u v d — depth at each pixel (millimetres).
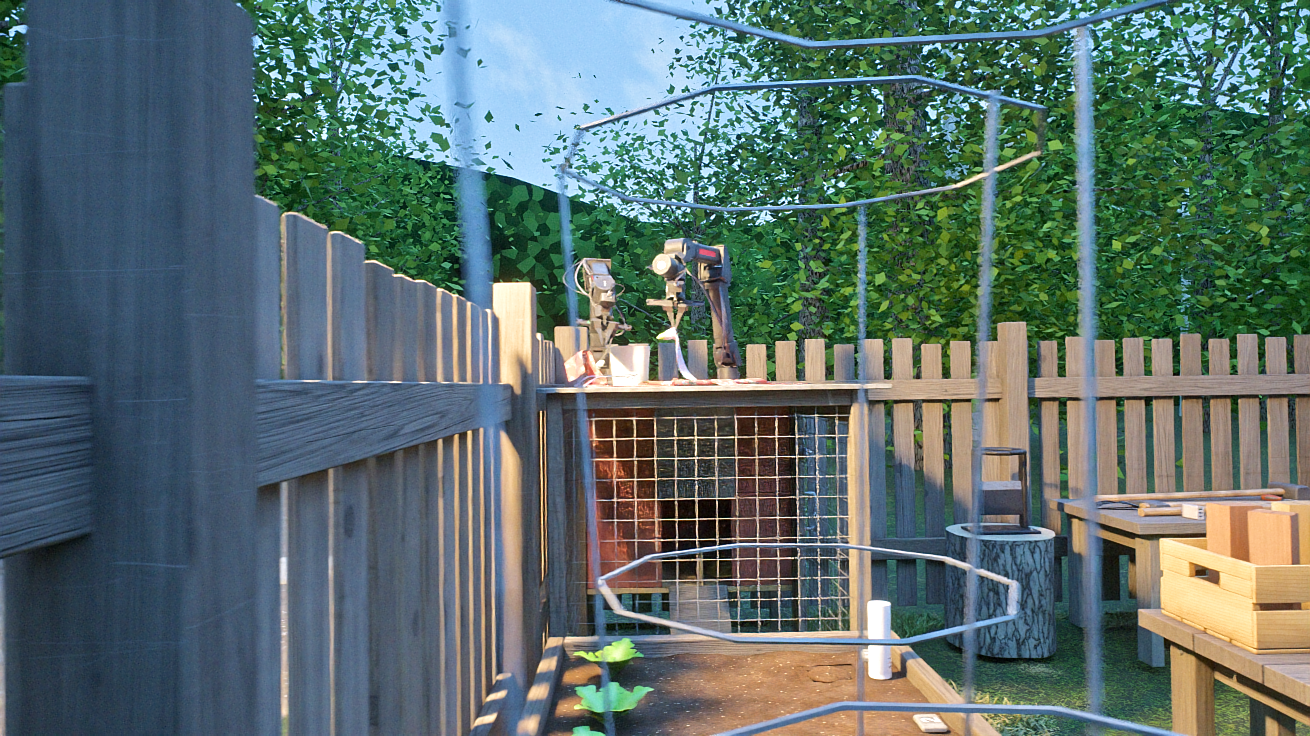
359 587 1010
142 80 463
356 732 992
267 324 768
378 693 1085
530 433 1985
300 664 837
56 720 456
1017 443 3552
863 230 703
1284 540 1705
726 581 3014
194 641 464
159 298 461
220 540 495
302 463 744
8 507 396
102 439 459
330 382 818
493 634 1955
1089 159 351
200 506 472
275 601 777
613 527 2938
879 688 1714
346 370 975
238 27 526
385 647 1110
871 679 1761
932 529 3626
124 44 463
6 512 395
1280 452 3671
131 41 463
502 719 1795
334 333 965
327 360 915
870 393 3589
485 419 215
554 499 2075
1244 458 3666
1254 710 1942
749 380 2452
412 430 1109
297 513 838
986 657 3166
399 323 1216
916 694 1670
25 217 465
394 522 1158
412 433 1109
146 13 463
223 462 499
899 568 3620
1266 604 1727
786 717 334
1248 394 3633
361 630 1015
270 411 681
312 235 878
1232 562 1712
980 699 2750
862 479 687
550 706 1656
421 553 1335
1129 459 3653
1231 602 1716
